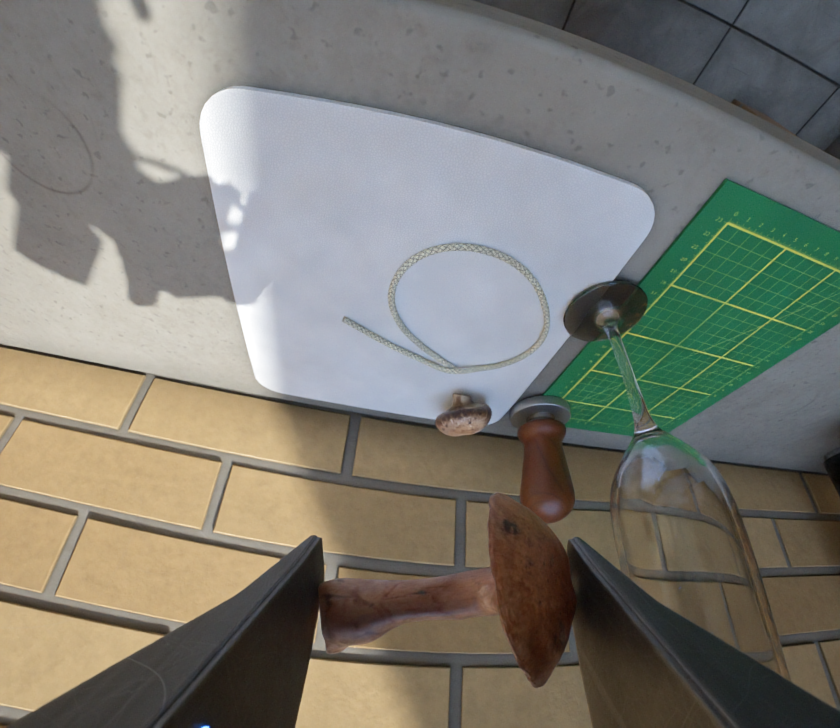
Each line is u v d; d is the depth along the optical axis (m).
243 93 0.142
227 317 0.276
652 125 0.145
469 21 0.122
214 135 0.158
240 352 0.313
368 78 0.141
